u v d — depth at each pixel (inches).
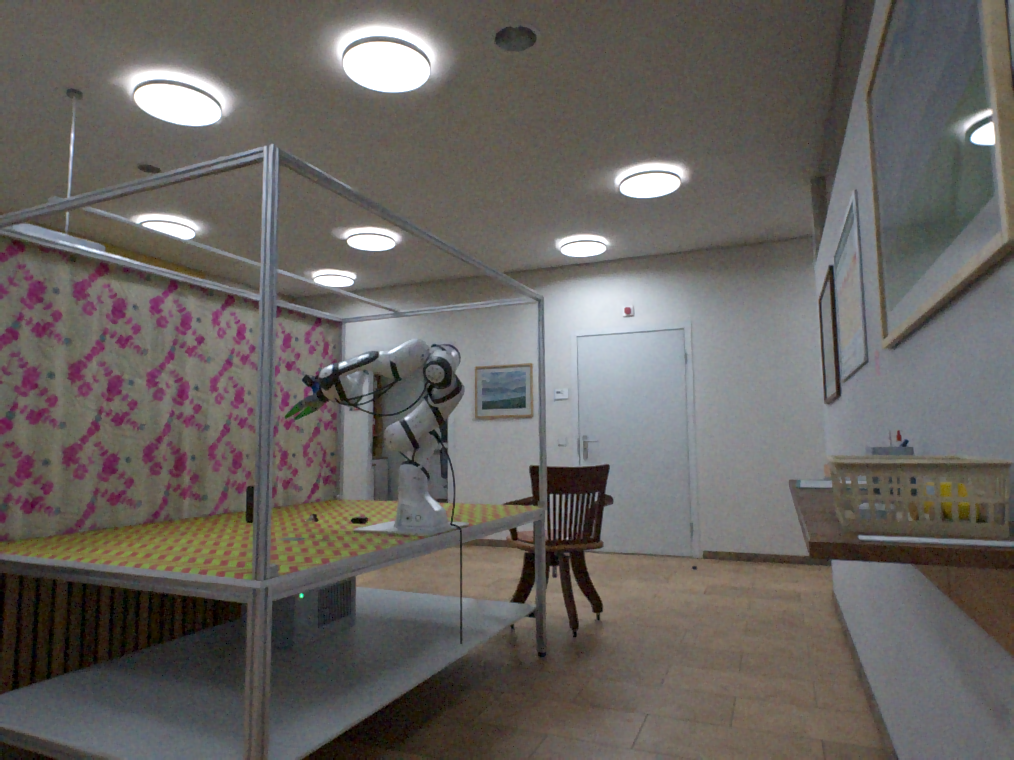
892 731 80.79
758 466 221.43
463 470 264.39
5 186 172.08
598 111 136.00
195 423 114.93
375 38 108.20
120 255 225.71
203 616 126.86
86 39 110.38
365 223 203.51
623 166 163.24
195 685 85.53
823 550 29.34
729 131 145.32
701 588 179.64
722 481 225.50
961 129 39.57
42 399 91.69
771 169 165.89
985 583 38.29
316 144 149.72
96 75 121.09
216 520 108.60
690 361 233.02
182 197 180.84
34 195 178.40
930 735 58.97
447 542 92.77
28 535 89.46
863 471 32.03
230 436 121.95
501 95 129.39
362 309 290.73
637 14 105.27
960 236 40.87
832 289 123.74
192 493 113.69
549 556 146.37
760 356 224.26
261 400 61.90
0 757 85.35
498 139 148.11
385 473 424.09
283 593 62.81
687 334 234.26
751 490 221.63
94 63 117.30
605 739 88.88
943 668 52.79
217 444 118.91
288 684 85.57
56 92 126.76
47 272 93.22
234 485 122.15
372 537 87.00
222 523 104.32
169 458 110.26
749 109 135.76
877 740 87.83
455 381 91.59
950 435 47.14
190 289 115.13
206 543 83.04
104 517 99.59
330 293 297.09
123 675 89.52
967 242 39.51
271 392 62.18
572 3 102.48
